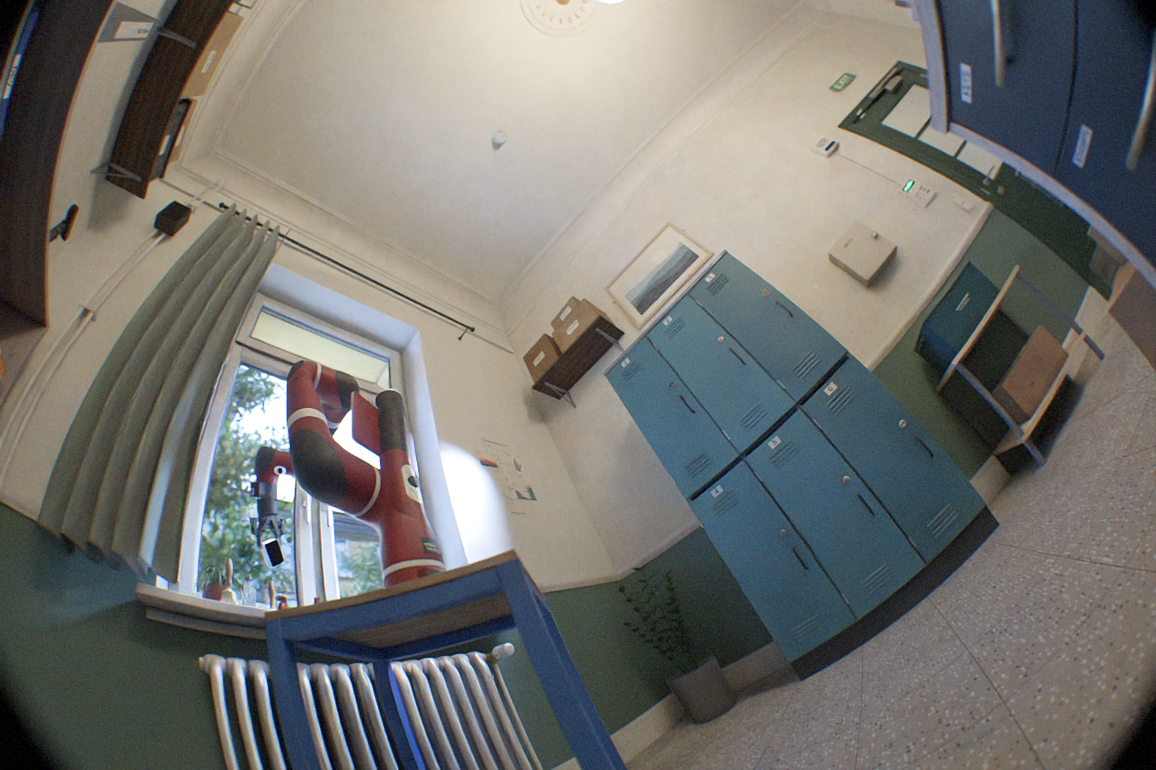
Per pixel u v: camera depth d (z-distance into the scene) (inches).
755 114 101.08
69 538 9.11
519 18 77.90
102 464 17.23
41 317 12.36
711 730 38.85
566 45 88.39
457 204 111.58
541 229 130.30
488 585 18.82
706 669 49.91
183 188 52.36
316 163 82.54
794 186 85.22
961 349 39.69
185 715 10.91
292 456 24.99
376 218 102.56
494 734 30.58
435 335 105.77
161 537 19.78
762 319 63.67
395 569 23.91
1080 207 5.83
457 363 103.86
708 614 66.11
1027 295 39.53
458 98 88.89
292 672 13.73
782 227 84.67
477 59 82.77
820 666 37.60
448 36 74.77
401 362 100.14
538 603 25.05
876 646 31.12
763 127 97.46
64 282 19.13
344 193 92.61
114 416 20.43
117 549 13.44
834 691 27.72
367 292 93.75
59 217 15.35
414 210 106.63
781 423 57.51
